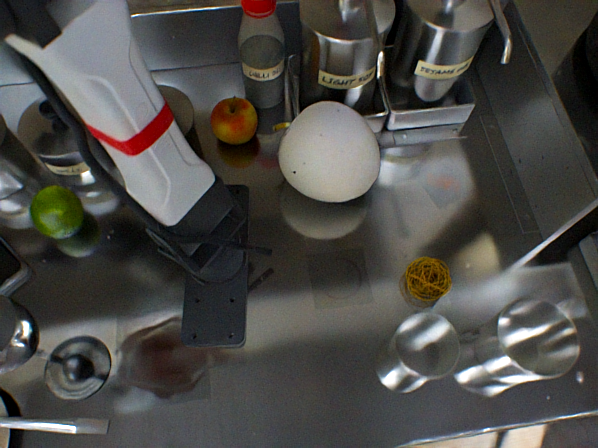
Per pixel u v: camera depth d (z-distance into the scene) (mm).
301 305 562
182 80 695
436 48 551
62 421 493
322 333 549
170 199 410
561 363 486
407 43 573
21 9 248
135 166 376
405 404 519
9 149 575
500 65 650
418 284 558
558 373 465
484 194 629
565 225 558
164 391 519
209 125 664
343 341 546
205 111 674
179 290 566
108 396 516
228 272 537
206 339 532
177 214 426
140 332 544
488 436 1303
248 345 542
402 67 605
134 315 553
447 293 572
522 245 600
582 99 539
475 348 543
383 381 529
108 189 619
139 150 359
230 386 523
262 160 642
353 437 505
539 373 513
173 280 571
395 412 516
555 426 1317
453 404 520
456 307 565
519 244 600
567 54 566
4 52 632
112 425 504
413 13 533
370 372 532
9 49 629
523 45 592
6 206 606
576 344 475
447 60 565
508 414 518
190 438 501
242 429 505
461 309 564
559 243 602
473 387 528
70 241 588
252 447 499
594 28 539
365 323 555
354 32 514
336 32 514
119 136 344
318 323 554
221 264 507
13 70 661
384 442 503
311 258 586
